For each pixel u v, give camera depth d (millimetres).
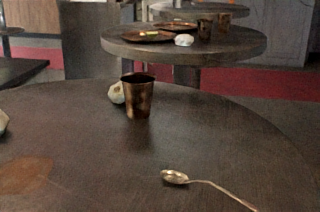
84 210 388
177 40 1183
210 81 3908
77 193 416
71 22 3054
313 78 4045
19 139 543
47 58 4797
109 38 1291
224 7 2280
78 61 3184
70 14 3028
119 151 511
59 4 3011
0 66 2847
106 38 1291
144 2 3887
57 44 5656
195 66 2270
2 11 3354
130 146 525
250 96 3474
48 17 5926
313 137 2659
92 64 3166
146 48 1142
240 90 3634
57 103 685
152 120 614
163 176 446
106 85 789
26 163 477
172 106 675
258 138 553
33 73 2816
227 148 522
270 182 441
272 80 3961
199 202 403
